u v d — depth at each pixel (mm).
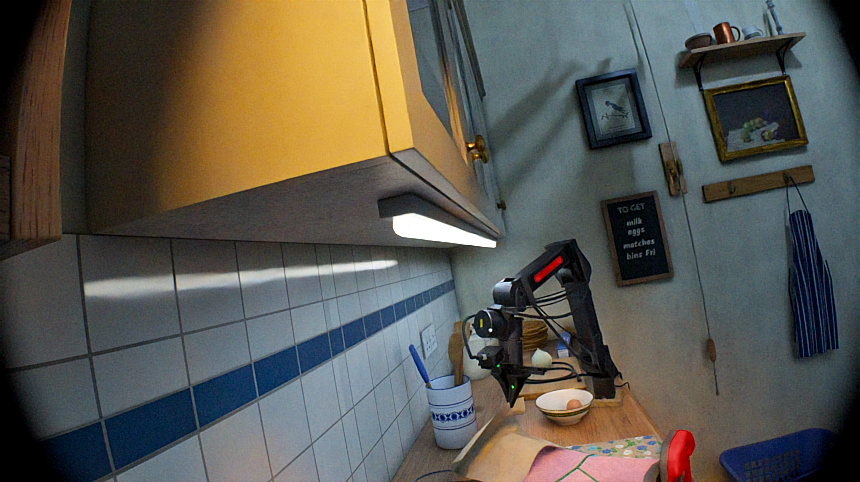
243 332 509
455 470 847
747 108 1787
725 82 1831
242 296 522
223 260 499
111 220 325
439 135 396
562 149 1991
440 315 1629
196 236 448
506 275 2017
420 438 1067
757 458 1613
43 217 119
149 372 362
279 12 298
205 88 309
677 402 1807
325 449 636
